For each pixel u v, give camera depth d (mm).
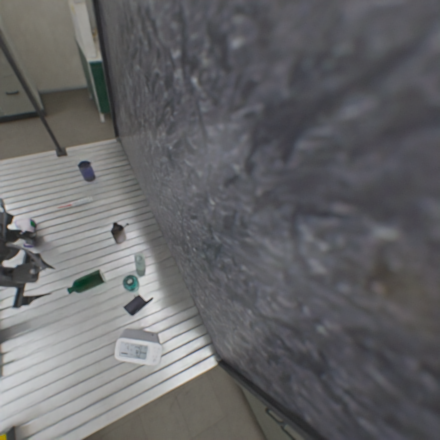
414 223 107
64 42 2016
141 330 583
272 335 275
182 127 312
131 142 695
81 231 708
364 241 132
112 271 656
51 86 2320
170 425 1149
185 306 630
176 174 403
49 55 2062
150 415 1160
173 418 1164
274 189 186
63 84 2351
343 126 121
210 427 1162
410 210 107
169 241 670
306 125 141
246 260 272
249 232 244
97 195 780
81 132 2119
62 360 538
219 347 543
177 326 602
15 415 481
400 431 153
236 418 1192
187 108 280
